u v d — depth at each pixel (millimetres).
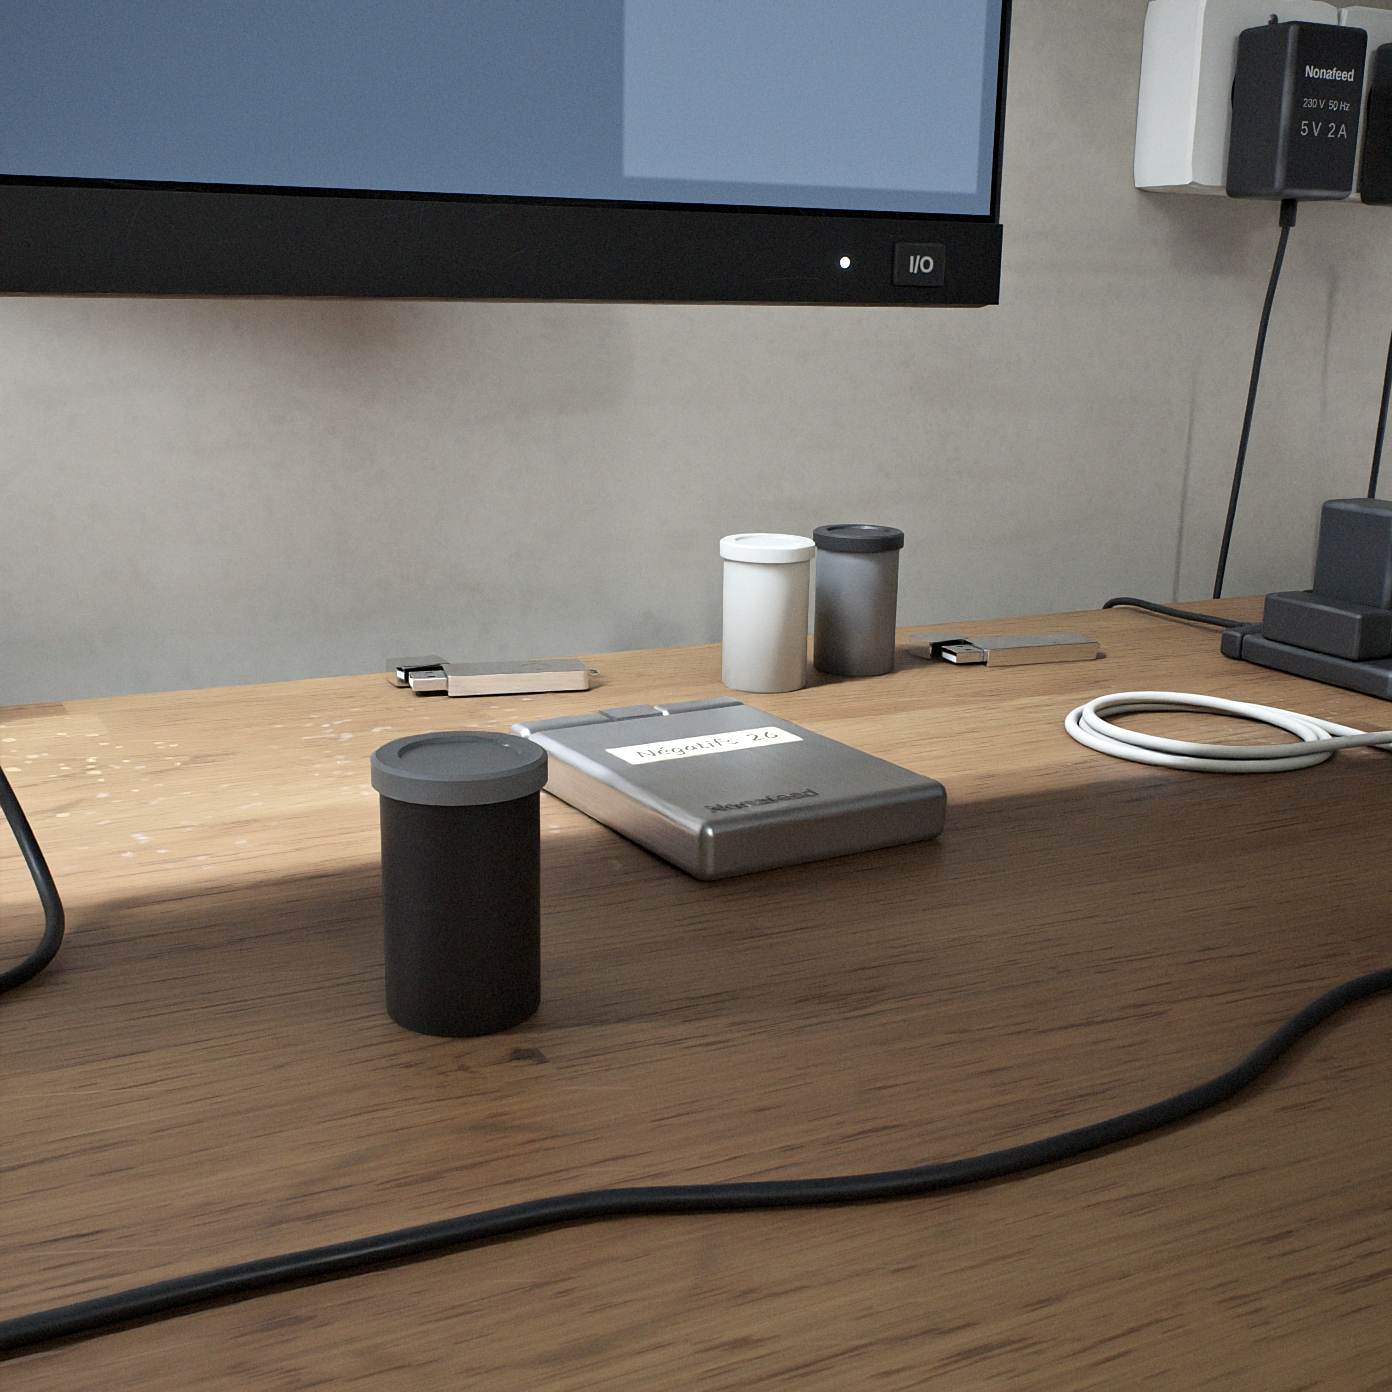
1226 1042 333
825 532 633
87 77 342
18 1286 246
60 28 338
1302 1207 274
